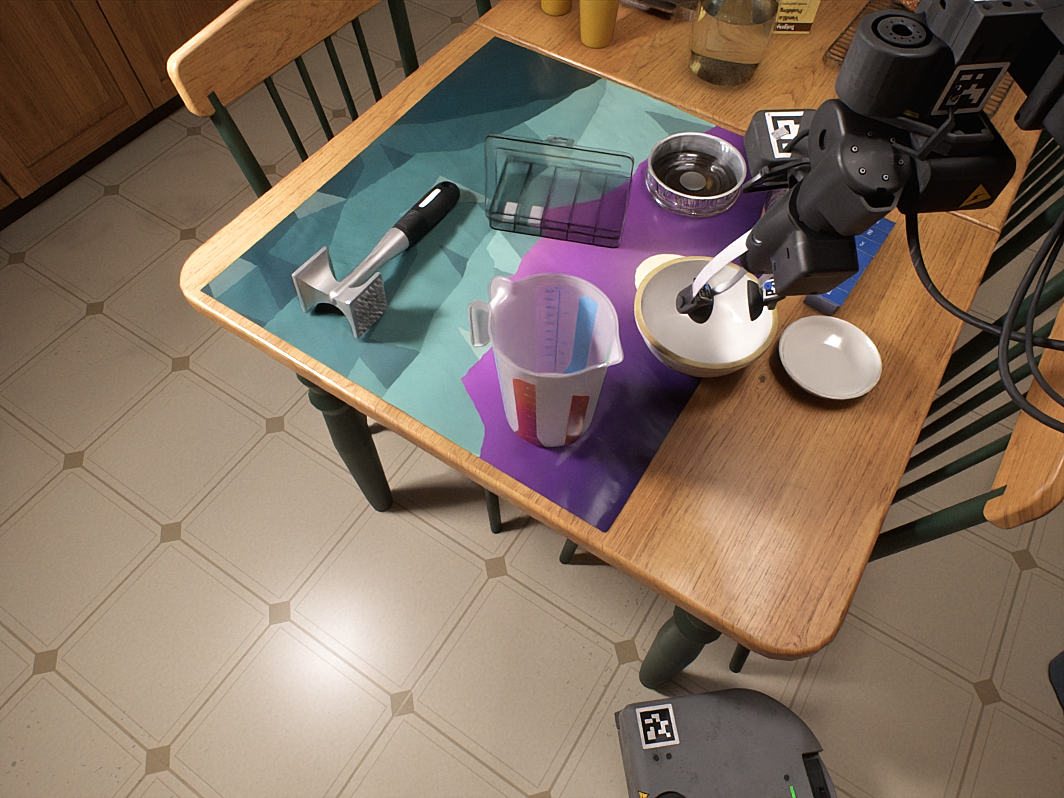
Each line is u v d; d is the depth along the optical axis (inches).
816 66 42.53
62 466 60.01
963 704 51.43
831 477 28.23
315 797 47.60
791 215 18.31
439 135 38.55
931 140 14.97
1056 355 26.50
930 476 30.43
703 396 30.11
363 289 29.63
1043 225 38.14
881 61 14.38
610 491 27.69
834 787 48.49
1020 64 14.93
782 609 25.44
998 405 64.92
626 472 28.13
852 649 53.32
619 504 27.41
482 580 55.55
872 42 14.34
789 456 28.68
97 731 49.45
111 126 74.85
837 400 30.13
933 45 14.31
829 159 16.25
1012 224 42.63
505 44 43.06
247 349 66.64
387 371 30.38
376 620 53.79
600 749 49.45
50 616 53.50
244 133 82.71
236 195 77.34
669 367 29.19
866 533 27.01
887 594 55.56
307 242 34.27
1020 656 53.28
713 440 29.01
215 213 75.83
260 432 62.06
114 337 67.11
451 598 54.77
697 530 26.95
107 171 78.94
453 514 58.39
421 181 36.61
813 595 25.72
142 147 81.12
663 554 26.43
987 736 50.34
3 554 55.93
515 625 53.79
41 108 68.12
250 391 64.25
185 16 76.13
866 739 50.10
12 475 59.49
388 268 33.49
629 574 26.70
